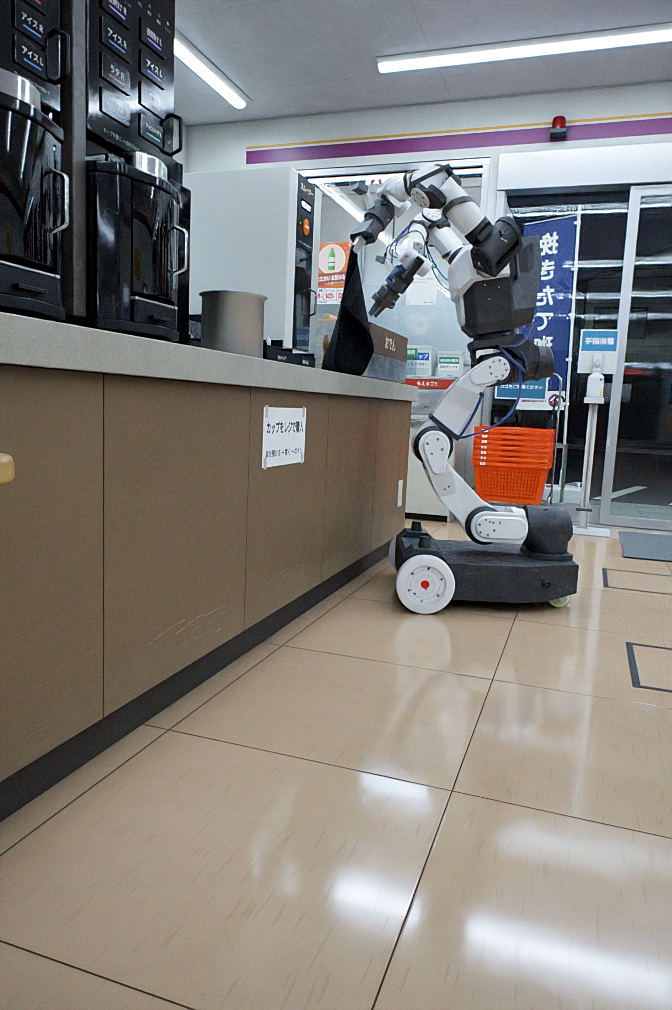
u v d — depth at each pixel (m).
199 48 4.118
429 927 0.973
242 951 0.915
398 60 4.119
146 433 1.397
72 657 1.246
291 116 5.019
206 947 0.919
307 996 0.850
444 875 1.083
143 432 1.387
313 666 1.924
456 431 2.608
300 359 2.142
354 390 2.512
